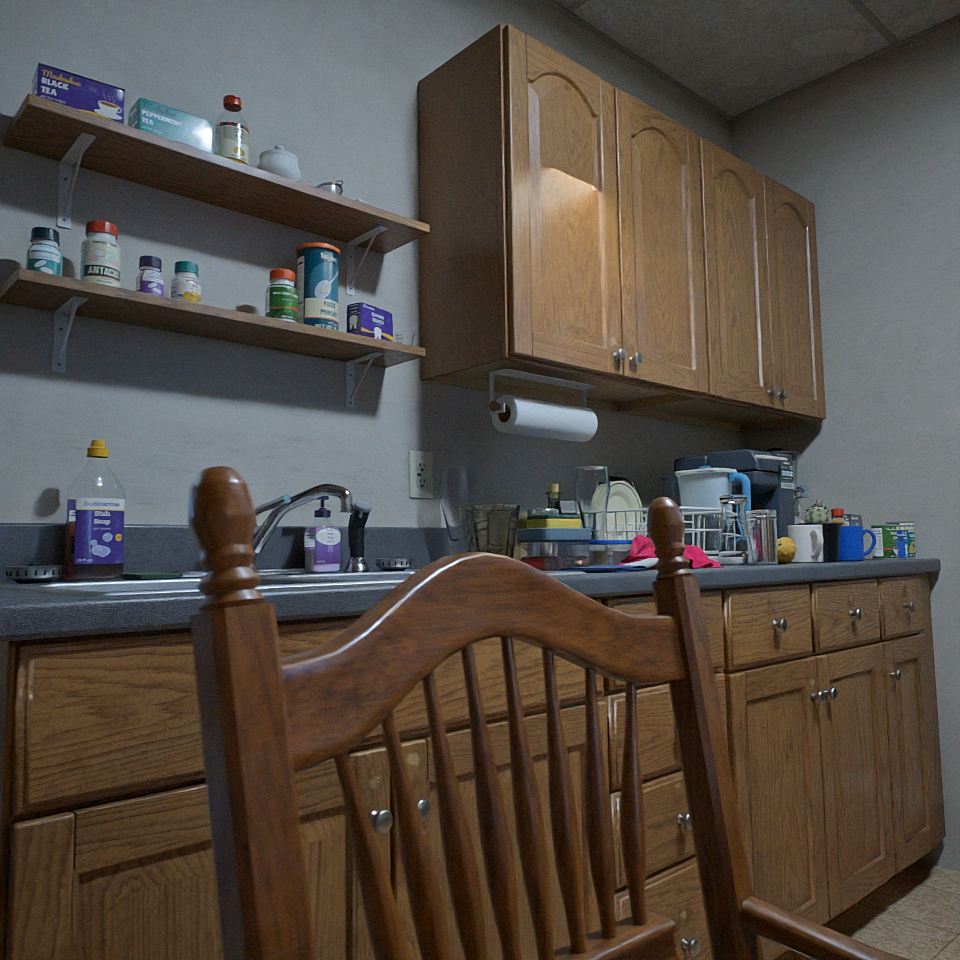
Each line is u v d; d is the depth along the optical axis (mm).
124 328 1500
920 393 2517
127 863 857
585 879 1320
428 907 453
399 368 1921
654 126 2150
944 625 2434
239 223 1672
